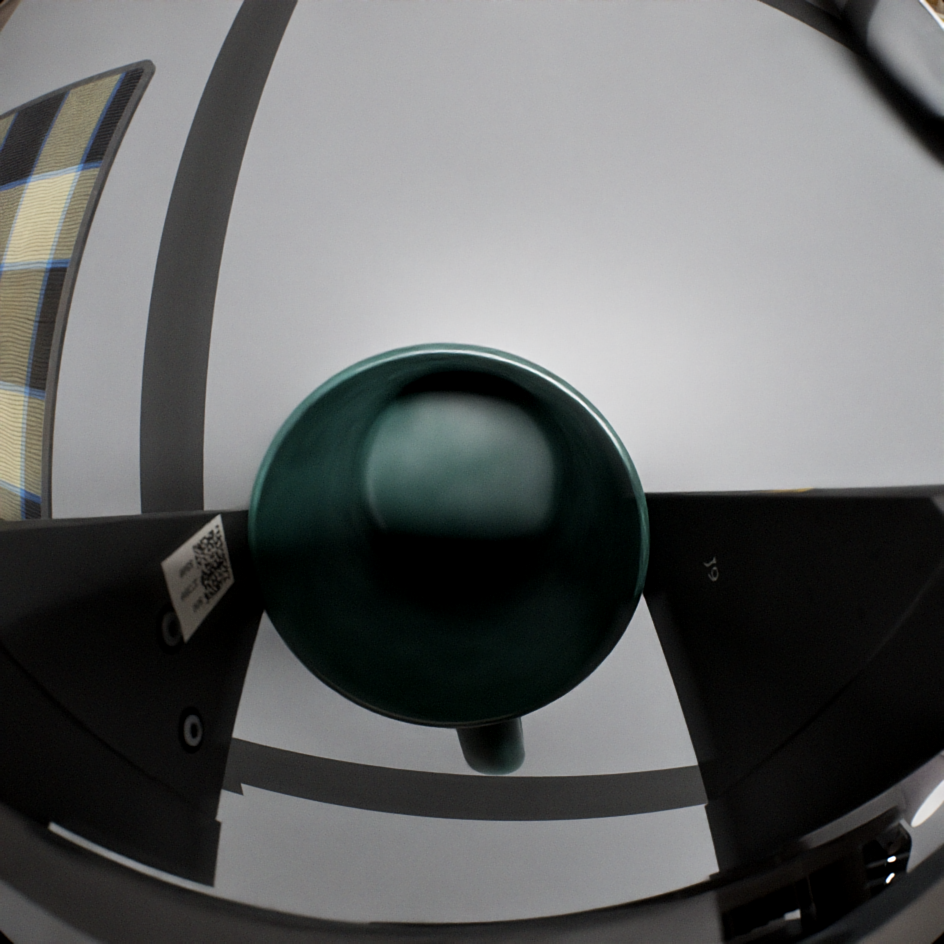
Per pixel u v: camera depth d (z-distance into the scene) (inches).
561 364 7.46
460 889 9.15
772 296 7.29
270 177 6.96
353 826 8.77
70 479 7.66
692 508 3.15
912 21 3.20
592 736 8.40
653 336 7.40
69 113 6.28
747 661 2.34
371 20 6.46
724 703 2.53
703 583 2.97
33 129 6.24
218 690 2.92
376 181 7.02
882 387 7.50
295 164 6.94
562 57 6.64
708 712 2.73
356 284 7.27
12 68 5.73
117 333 7.29
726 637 2.61
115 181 6.82
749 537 2.41
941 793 7.40
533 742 8.40
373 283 7.27
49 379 7.22
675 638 3.37
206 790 2.39
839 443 7.65
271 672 8.18
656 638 8.12
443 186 7.05
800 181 6.93
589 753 8.47
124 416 7.50
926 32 3.09
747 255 7.19
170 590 2.51
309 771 8.52
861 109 6.52
